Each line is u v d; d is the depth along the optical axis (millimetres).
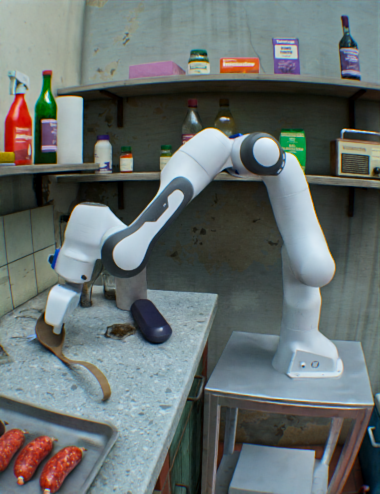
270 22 1207
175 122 1377
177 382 712
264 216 1395
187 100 1348
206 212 1435
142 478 449
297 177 891
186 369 763
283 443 1614
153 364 783
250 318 1498
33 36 1019
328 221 1348
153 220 762
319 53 1201
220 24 1247
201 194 1423
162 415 604
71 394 653
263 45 1238
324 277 869
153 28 1299
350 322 1417
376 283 1360
